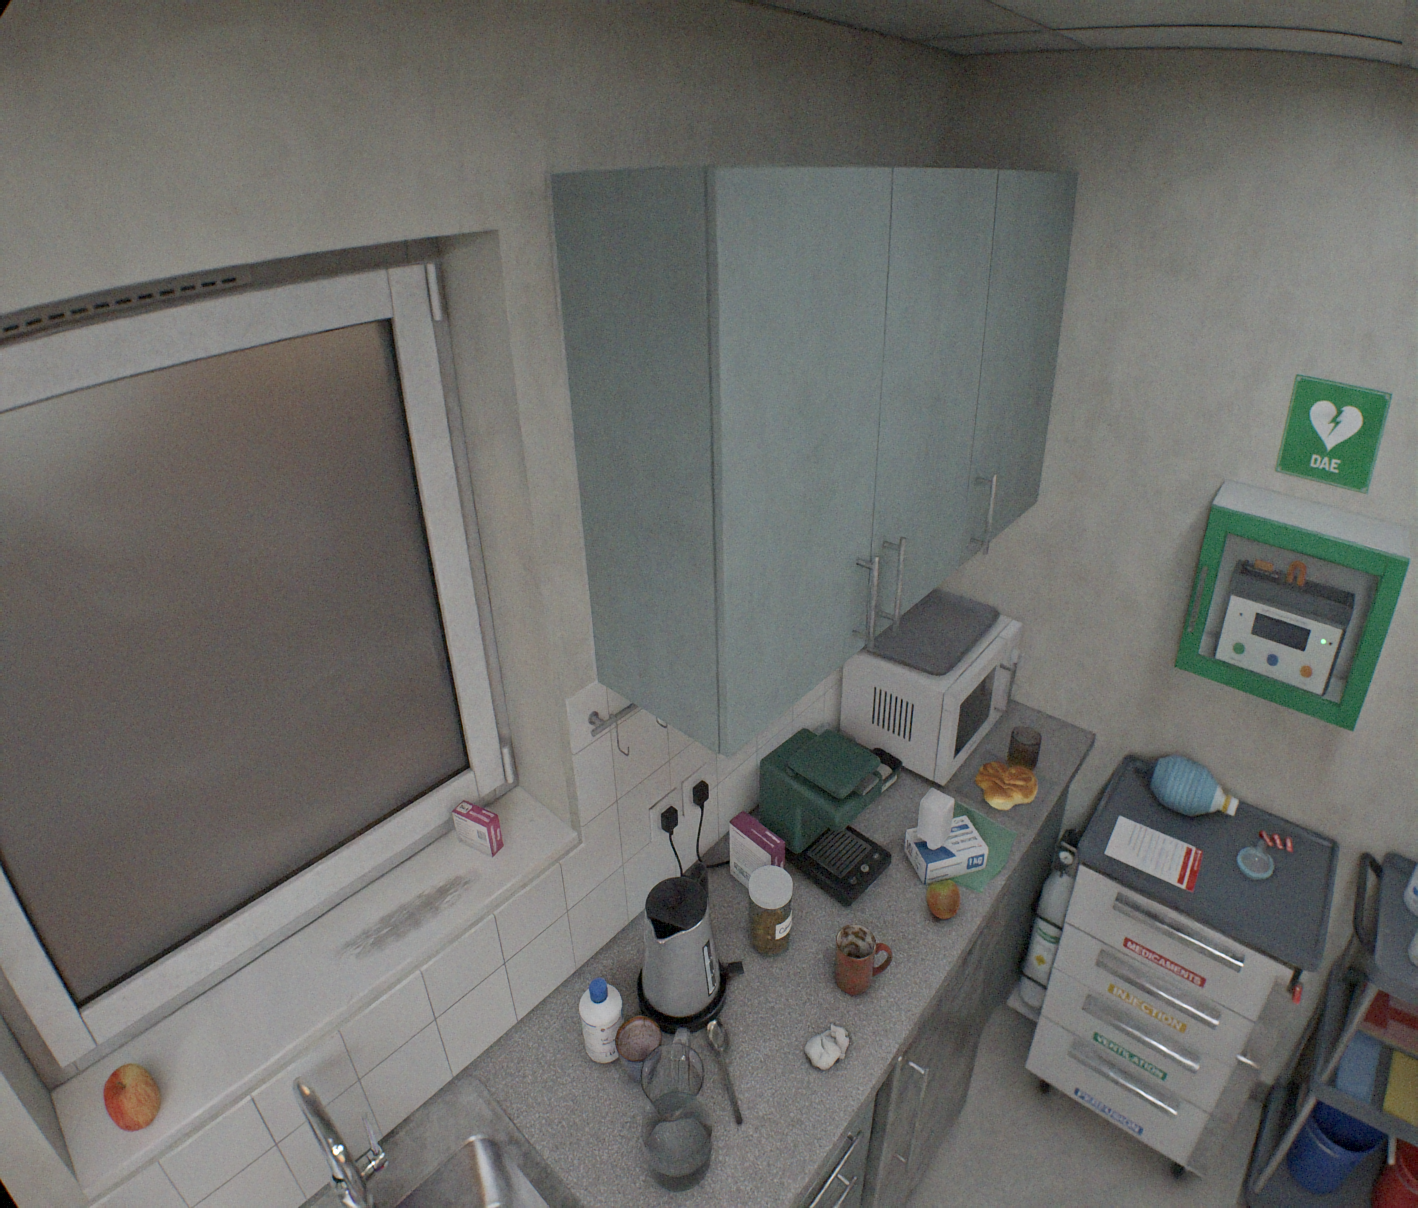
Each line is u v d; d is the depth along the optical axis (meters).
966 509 1.676
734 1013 1.459
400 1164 1.207
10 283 0.628
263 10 0.734
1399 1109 1.444
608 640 1.309
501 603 1.350
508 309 1.068
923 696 1.917
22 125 0.594
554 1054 1.390
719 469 1.004
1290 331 1.535
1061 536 2.045
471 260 1.090
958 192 1.301
